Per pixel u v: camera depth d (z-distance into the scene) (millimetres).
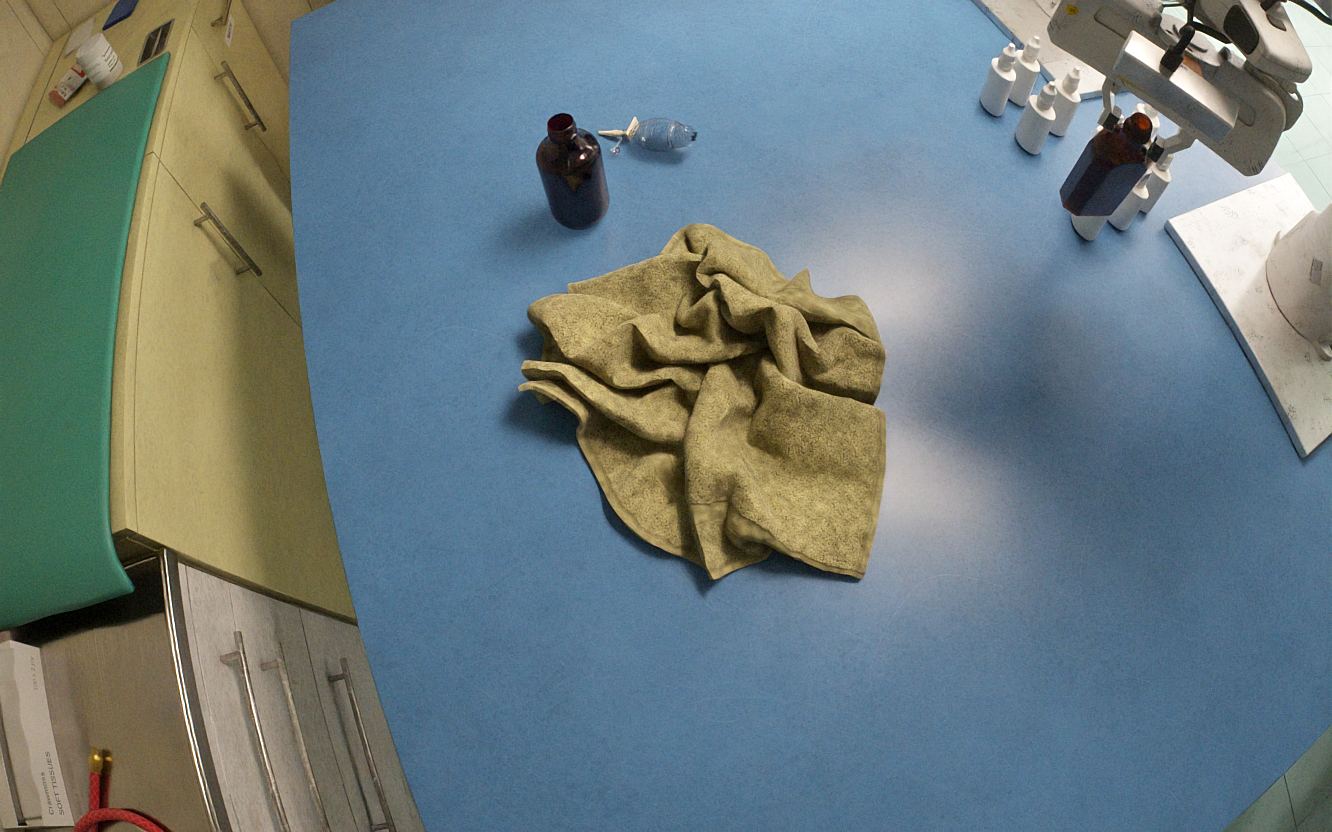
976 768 536
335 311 735
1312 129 2067
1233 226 737
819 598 604
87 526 642
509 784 545
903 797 531
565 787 544
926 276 727
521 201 781
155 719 637
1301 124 2073
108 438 696
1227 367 676
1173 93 377
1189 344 688
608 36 892
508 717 569
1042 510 625
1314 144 2031
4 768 530
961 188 774
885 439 648
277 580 1005
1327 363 656
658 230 758
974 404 670
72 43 1111
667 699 574
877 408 658
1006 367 684
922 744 548
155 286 863
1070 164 790
